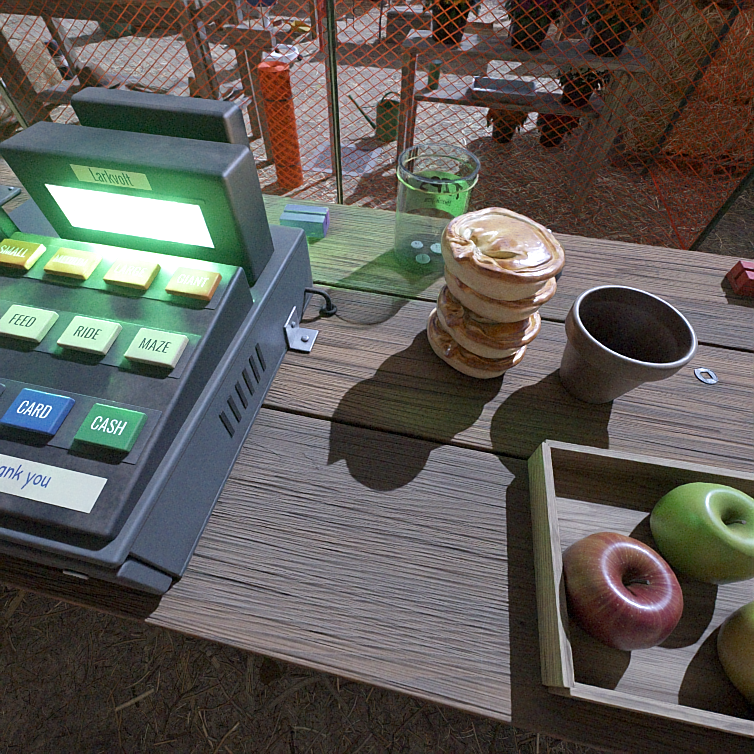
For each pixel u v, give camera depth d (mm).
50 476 258
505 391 447
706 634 306
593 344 362
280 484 377
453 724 960
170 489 285
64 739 933
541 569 320
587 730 274
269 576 329
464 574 332
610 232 2258
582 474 384
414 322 512
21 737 933
